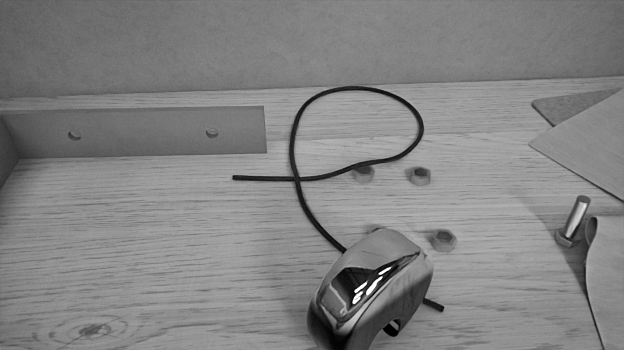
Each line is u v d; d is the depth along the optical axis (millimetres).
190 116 375
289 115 440
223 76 476
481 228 339
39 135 380
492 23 465
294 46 463
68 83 468
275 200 358
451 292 299
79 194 362
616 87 479
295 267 313
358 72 485
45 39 441
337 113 443
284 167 386
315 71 480
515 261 318
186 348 271
